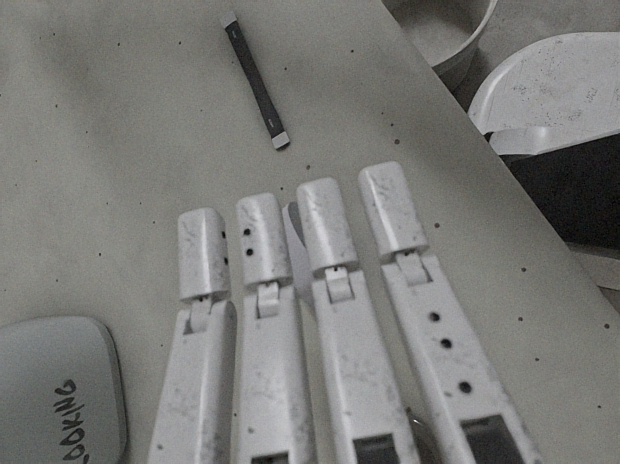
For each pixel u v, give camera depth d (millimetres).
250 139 247
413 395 213
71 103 314
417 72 204
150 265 289
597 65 453
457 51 607
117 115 294
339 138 222
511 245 189
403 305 78
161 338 288
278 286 93
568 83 466
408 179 208
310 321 237
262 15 238
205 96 259
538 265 185
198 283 93
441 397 62
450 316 73
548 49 472
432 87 201
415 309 76
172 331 283
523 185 399
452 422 59
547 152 364
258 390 71
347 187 222
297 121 233
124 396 308
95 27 298
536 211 188
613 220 258
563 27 767
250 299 91
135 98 285
